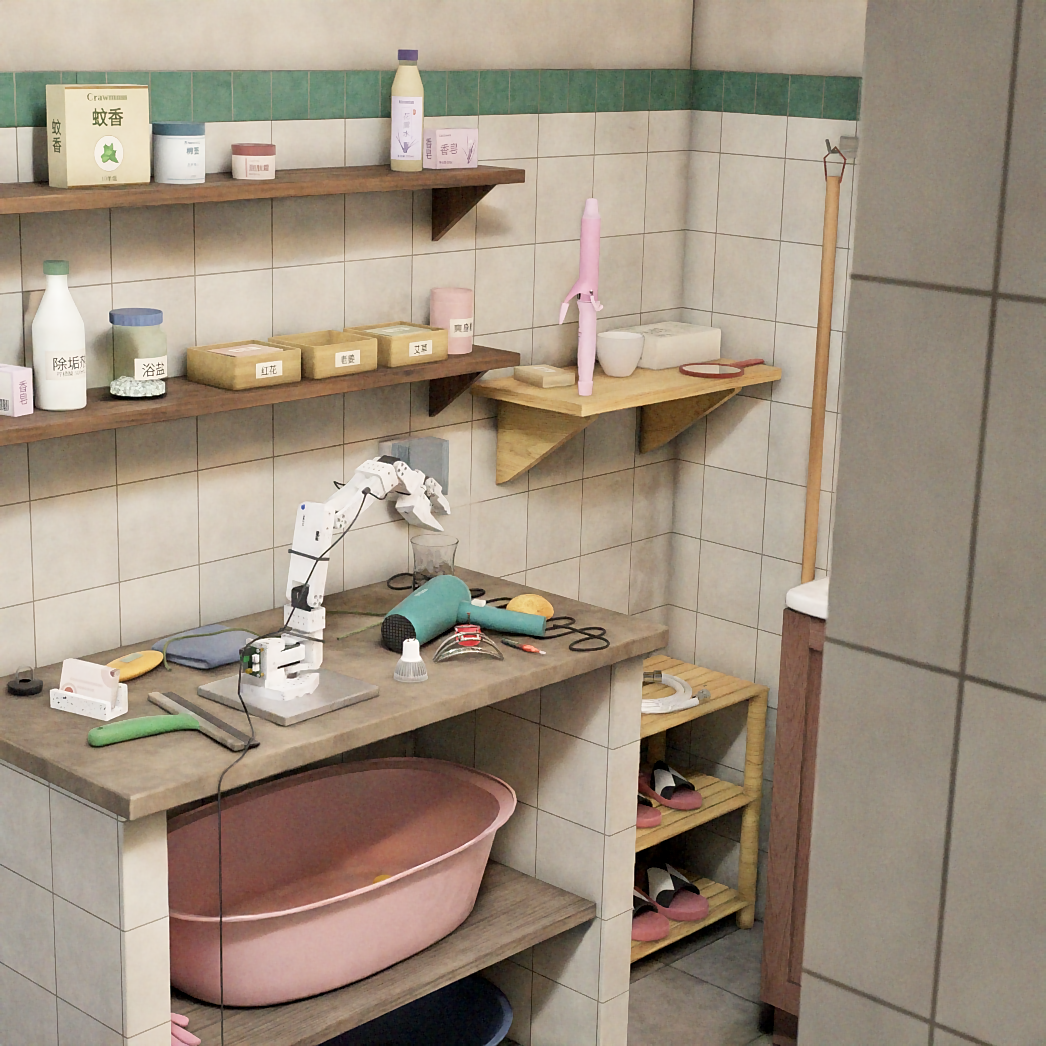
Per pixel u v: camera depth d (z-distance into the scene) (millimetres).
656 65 3716
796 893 3367
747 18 3682
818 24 3579
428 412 3411
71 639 2955
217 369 2920
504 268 3481
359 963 2977
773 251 3694
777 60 3652
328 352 3021
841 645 819
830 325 3512
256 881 3248
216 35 2972
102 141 2703
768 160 3668
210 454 3080
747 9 3679
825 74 3586
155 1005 2599
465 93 3331
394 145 3103
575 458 3718
